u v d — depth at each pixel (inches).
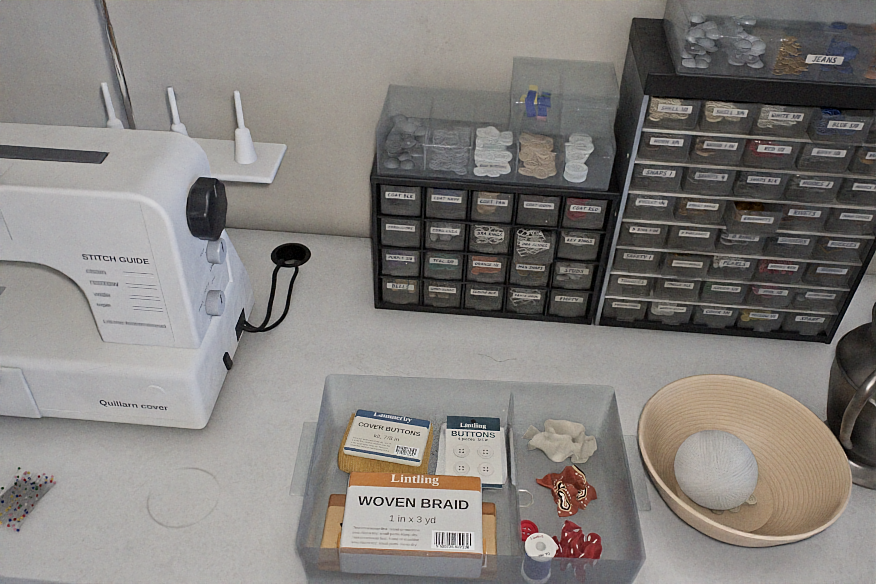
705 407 35.36
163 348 34.14
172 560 30.89
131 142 31.94
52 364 33.38
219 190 32.17
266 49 40.22
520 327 41.65
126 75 41.77
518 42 38.95
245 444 35.27
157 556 31.00
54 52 41.24
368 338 40.65
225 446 35.15
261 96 41.94
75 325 35.05
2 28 40.61
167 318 33.01
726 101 35.34
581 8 37.64
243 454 34.85
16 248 31.18
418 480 31.69
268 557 31.12
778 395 34.39
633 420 37.05
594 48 38.84
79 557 30.86
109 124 35.90
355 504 30.75
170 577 30.35
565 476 33.55
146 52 40.84
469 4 37.93
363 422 34.32
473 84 40.55
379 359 39.54
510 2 37.72
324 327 41.17
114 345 34.18
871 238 37.13
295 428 36.05
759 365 40.07
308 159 44.21
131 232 30.21
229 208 46.81
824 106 33.03
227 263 37.07
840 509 29.86
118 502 32.80
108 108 35.54
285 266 44.79
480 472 33.07
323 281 43.98
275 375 38.49
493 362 39.63
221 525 32.13
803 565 31.60
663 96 35.71
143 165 30.64
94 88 42.41
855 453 33.80
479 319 42.02
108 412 34.92
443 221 38.43
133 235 30.29
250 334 40.60
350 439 33.59
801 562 31.69
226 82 41.57
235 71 41.13
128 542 31.42
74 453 34.61
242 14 39.13
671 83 32.89
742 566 31.48
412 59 39.95
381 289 42.94
